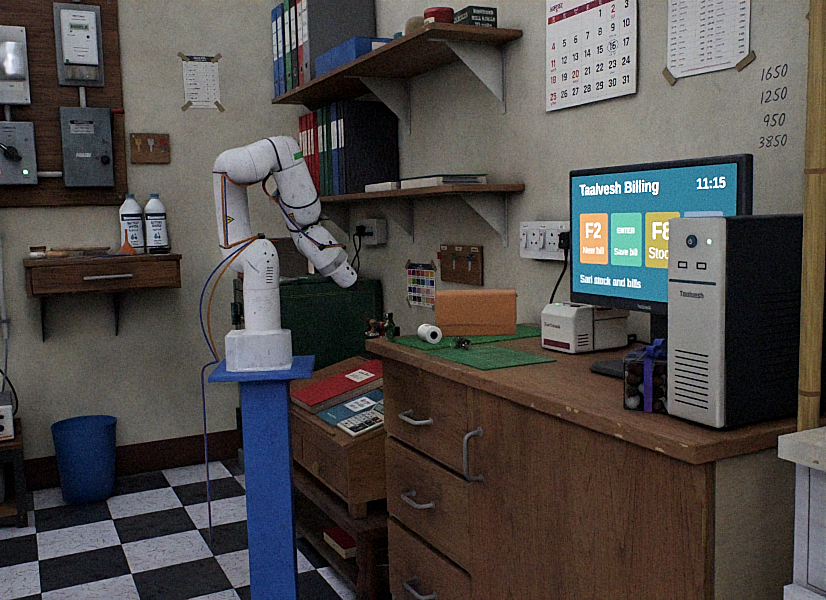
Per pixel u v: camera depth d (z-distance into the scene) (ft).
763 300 3.629
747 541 3.647
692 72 5.393
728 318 3.540
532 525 4.737
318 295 9.783
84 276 9.570
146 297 10.914
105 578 7.831
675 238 3.710
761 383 3.665
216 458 11.517
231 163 5.669
